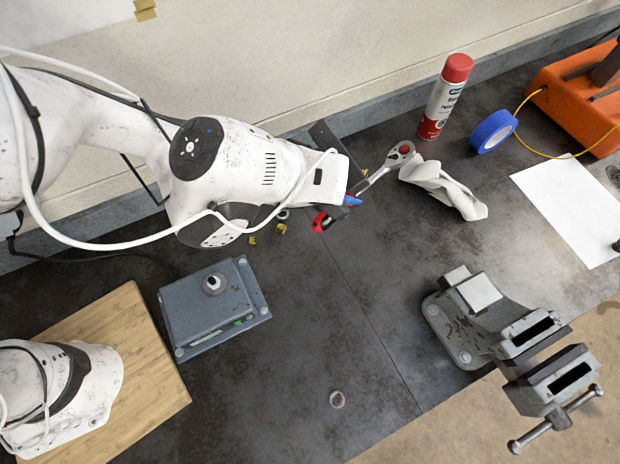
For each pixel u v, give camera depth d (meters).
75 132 0.256
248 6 0.549
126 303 0.719
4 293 0.750
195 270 0.770
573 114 0.897
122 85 0.560
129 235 0.814
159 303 0.727
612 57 0.830
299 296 0.739
